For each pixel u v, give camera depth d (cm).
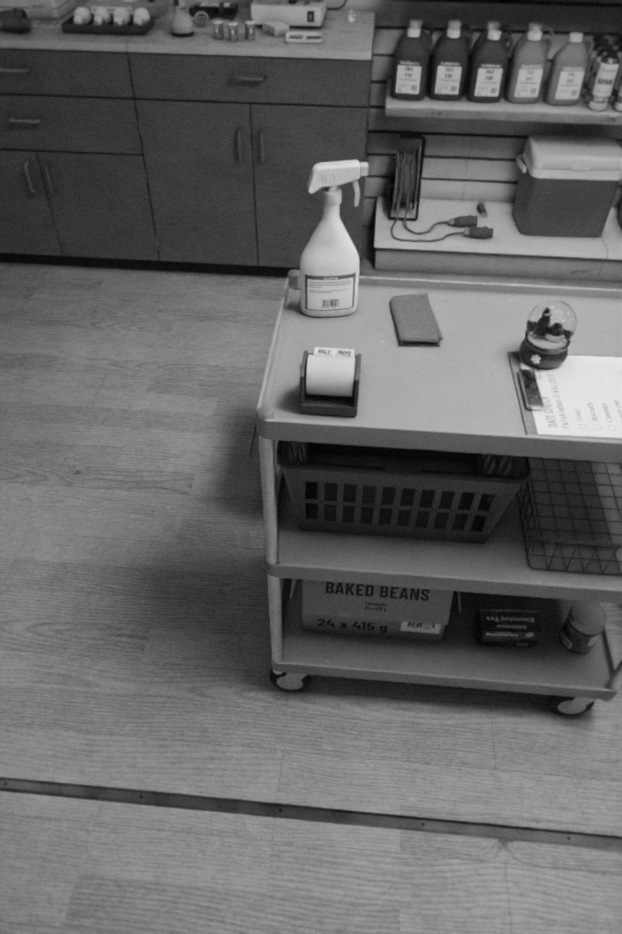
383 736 161.2
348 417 110.0
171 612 184.7
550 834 146.3
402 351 122.7
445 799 151.3
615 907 137.0
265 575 193.4
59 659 174.6
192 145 266.6
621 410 110.9
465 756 158.0
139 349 269.2
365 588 147.7
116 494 214.8
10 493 214.8
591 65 274.6
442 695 168.5
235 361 264.1
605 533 139.0
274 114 256.2
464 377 117.5
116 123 263.4
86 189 282.4
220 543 201.4
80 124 264.8
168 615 184.0
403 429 104.8
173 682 170.4
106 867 141.4
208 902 137.2
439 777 154.6
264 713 164.9
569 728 162.8
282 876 140.5
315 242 120.9
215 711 165.2
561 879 140.5
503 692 169.1
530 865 142.2
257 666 173.6
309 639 161.8
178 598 187.8
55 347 269.8
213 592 189.3
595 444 103.5
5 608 185.2
